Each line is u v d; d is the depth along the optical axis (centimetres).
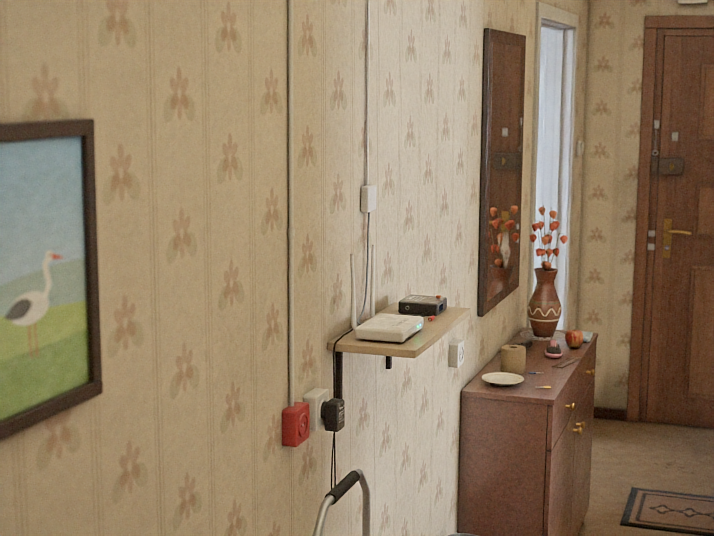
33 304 140.5
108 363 159.9
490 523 363.6
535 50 443.0
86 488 156.3
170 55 171.2
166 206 173.0
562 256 548.8
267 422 215.1
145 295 168.6
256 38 199.8
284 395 222.2
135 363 167.0
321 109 231.6
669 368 583.7
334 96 238.1
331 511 252.2
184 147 177.3
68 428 151.2
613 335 591.2
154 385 172.8
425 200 308.6
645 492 489.4
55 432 148.4
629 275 583.6
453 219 338.6
